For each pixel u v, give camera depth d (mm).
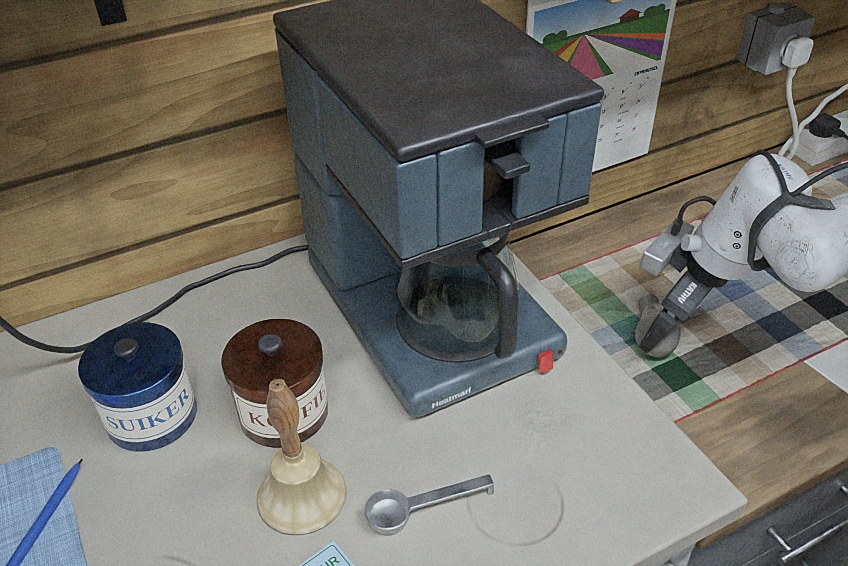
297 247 1018
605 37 1077
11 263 880
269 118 923
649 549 715
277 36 786
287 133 945
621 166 1264
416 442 804
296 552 719
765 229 834
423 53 713
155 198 915
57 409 843
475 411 831
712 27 1175
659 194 1331
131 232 927
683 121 1270
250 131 921
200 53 839
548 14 1010
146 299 963
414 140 610
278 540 728
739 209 859
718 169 1380
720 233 888
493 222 712
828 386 1027
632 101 1174
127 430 777
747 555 1051
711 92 1260
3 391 862
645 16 1088
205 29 827
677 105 1241
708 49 1198
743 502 749
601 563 706
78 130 827
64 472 785
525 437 806
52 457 796
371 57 709
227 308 949
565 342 858
